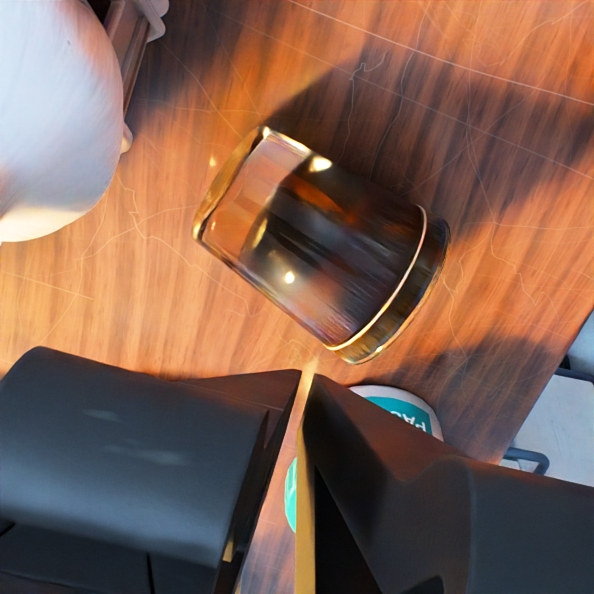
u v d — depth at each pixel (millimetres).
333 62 258
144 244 301
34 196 134
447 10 248
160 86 264
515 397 343
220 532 67
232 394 110
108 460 67
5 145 127
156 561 66
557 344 325
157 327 325
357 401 127
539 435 1181
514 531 70
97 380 72
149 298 316
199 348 331
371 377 339
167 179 284
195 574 65
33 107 130
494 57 256
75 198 145
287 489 325
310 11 249
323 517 120
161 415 70
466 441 360
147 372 340
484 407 347
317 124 271
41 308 320
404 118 269
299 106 267
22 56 130
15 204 131
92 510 67
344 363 334
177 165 281
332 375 338
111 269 308
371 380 340
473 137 272
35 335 329
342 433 115
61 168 137
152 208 292
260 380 124
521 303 314
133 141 276
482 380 338
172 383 75
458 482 74
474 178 282
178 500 67
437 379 338
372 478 98
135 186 286
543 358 330
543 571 69
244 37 254
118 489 67
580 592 69
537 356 329
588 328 1334
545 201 287
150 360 335
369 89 263
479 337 324
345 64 258
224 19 251
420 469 96
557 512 72
